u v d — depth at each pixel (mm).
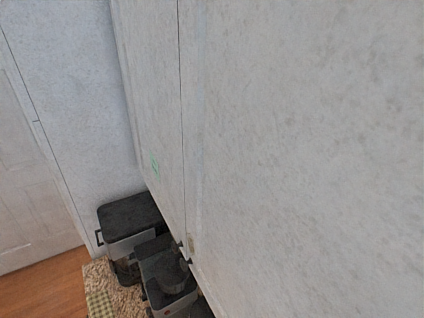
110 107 795
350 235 174
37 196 1736
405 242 142
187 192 468
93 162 864
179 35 318
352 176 160
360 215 163
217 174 343
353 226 170
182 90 358
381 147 140
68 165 823
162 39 391
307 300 238
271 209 251
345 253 182
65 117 740
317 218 198
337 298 202
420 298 143
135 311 939
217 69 271
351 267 181
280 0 174
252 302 353
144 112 636
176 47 336
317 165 183
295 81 181
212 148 335
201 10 262
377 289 166
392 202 142
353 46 139
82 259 2073
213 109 303
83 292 1848
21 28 587
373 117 139
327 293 210
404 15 115
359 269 175
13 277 1915
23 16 578
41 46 624
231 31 232
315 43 159
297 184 208
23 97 661
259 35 201
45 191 1747
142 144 776
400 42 119
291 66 181
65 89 702
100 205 976
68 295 1825
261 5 190
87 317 1007
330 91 158
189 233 531
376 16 125
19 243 1854
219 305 492
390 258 152
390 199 143
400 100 125
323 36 153
